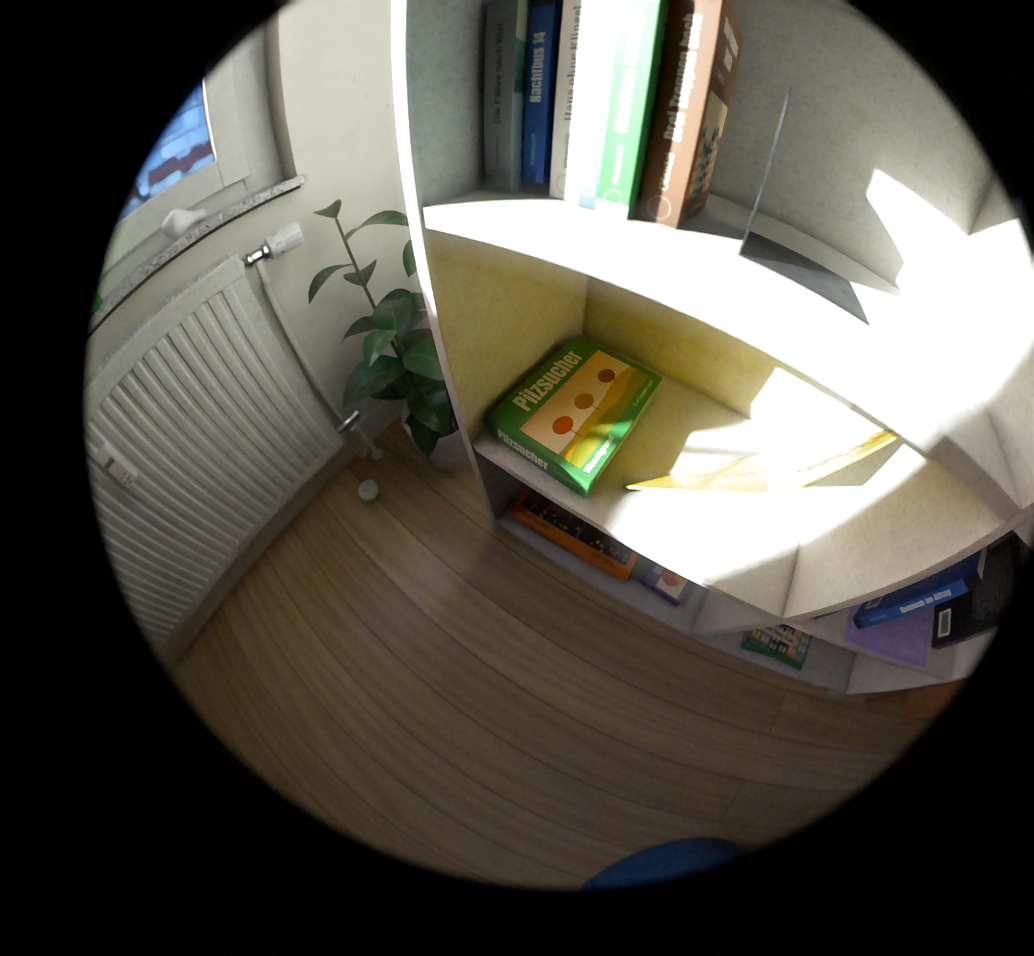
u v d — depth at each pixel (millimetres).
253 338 435
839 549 311
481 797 358
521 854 241
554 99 198
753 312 153
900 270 273
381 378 561
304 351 646
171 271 261
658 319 586
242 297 383
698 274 172
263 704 357
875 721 371
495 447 514
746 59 221
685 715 527
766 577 389
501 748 461
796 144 269
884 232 262
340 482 870
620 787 398
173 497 319
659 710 542
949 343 212
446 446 817
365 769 342
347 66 334
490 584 743
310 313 619
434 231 262
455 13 125
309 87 305
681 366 623
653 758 452
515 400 513
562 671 610
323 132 403
